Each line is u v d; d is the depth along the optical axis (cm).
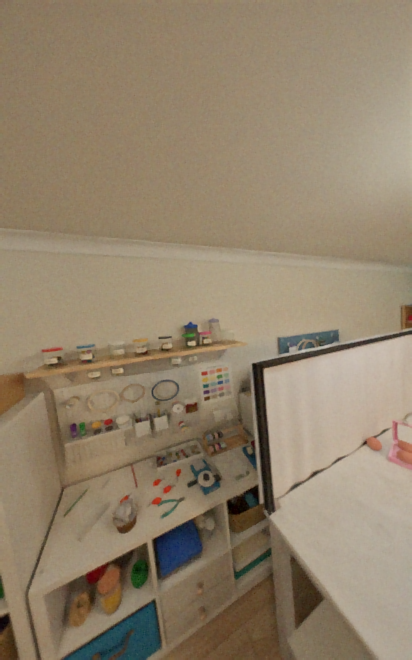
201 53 28.4
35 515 69.0
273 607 86.2
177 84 32.1
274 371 70.3
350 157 50.4
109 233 86.5
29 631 57.7
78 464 97.0
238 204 69.4
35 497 70.5
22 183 52.5
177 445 118.0
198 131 40.6
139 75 30.6
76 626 66.6
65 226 77.7
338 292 174.9
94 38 26.2
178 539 86.7
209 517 100.2
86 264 95.0
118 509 74.3
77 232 83.6
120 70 29.8
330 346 81.4
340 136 43.9
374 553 54.7
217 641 78.2
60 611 67.4
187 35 26.5
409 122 41.5
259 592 91.0
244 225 86.9
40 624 58.7
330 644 66.5
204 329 122.3
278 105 36.4
